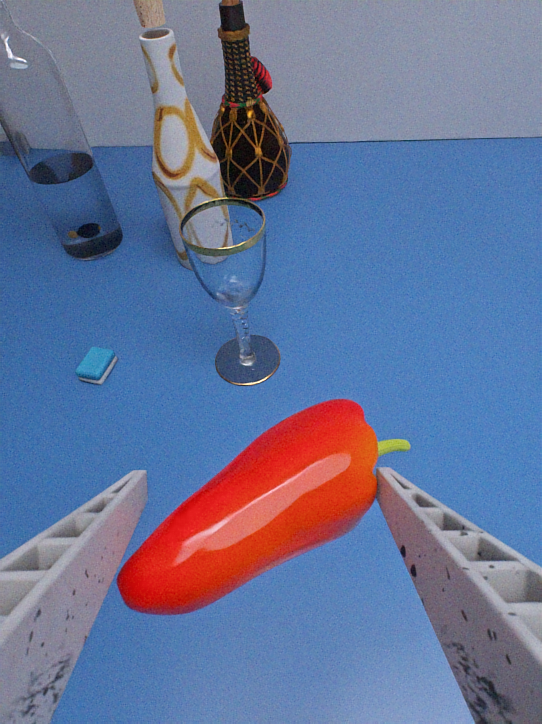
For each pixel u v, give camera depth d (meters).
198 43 0.720
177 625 0.366
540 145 0.765
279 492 0.123
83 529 0.105
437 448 0.445
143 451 0.463
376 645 0.349
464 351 0.514
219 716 0.329
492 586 0.082
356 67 0.726
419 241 0.635
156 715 0.332
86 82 0.777
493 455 0.437
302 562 0.389
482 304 0.556
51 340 0.564
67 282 0.628
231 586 0.119
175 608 0.115
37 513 0.430
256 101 0.644
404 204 0.689
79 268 0.645
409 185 0.719
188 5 0.685
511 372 0.493
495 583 0.082
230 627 0.363
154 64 0.460
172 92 0.479
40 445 0.474
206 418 0.482
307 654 0.349
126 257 0.654
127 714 0.334
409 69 0.723
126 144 0.851
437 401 0.477
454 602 0.085
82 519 0.104
